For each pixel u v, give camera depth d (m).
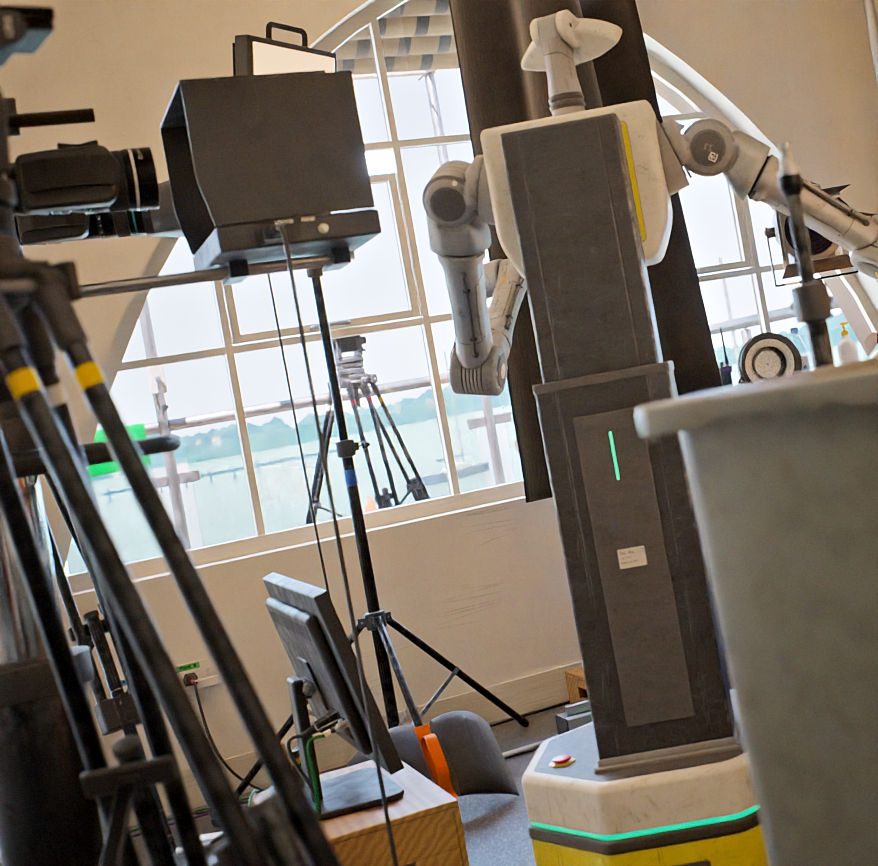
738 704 1.067
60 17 3.761
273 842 1.125
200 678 3.773
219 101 2.147
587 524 2.423
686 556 2.418
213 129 2.140
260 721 1.172
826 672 1.005
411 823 2.585
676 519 2.419
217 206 2.133
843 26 4.842
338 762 3.908
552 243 2.440
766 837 1.067
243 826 1.103
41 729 2.046
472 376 2.839
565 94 2.619
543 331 2.440
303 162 2.194
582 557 2.423
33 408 1.153
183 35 3.894
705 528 1.060
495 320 2.993
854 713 0.997
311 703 2.939
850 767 1.004
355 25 4.205
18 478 2.083
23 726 2.038
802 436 0.992
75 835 2.058
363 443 3.604
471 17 4.232
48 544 2.122
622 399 2.421
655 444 2.420
